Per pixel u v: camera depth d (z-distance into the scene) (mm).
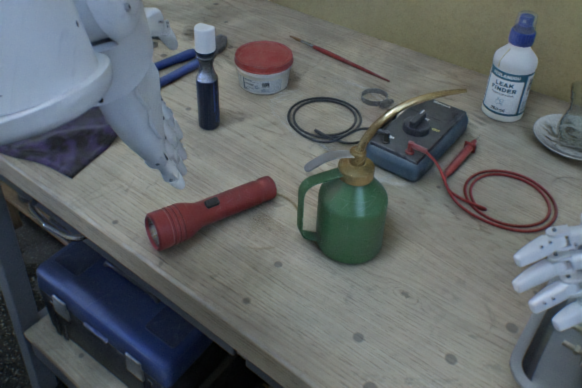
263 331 608
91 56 326
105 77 324
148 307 1209
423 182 801
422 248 704
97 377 1284
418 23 1086
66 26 308
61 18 305
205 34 804
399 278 667
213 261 682
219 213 712
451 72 1043
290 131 892
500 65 883
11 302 1326
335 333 608
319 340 601
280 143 867
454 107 886
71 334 1332
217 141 869
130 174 805
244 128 896
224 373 1170
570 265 474
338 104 954
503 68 880
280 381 598
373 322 620
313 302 638
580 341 606
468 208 762
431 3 1053
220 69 1040
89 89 312
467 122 879
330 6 1194
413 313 630
